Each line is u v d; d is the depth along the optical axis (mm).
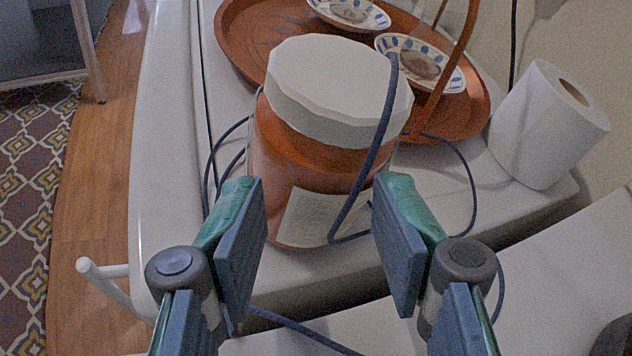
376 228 101
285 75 107
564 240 184
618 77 263
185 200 191
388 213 85
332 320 122
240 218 81
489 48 450
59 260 848
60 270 830
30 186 962
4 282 730
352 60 125
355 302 316
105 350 733
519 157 265
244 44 305
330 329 120
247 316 212
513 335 132
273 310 218
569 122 214
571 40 314
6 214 865
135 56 1585
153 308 149
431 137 245
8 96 1190
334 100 105
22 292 735
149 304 148
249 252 84
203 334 56
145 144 209
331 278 182
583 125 207
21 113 1152
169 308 52
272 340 112
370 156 105
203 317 59
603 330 130
